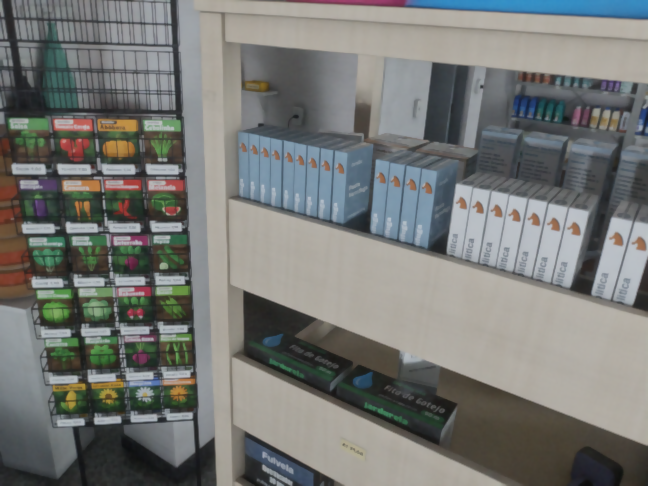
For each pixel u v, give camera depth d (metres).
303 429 1.113
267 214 0.990
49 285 1.564
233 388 1.199
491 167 1.195
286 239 0.983
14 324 2.015
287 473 1.234
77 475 2.316
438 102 5.042
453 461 0.927
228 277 1.095
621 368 0.725
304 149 0.932
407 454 0.978
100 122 1.453
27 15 3.274
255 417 1.187
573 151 1.102
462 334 0.843
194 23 1.779
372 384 1.065
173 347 1.746
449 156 1.205
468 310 0.825
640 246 0.691
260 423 1.184
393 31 0.759
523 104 5.688
